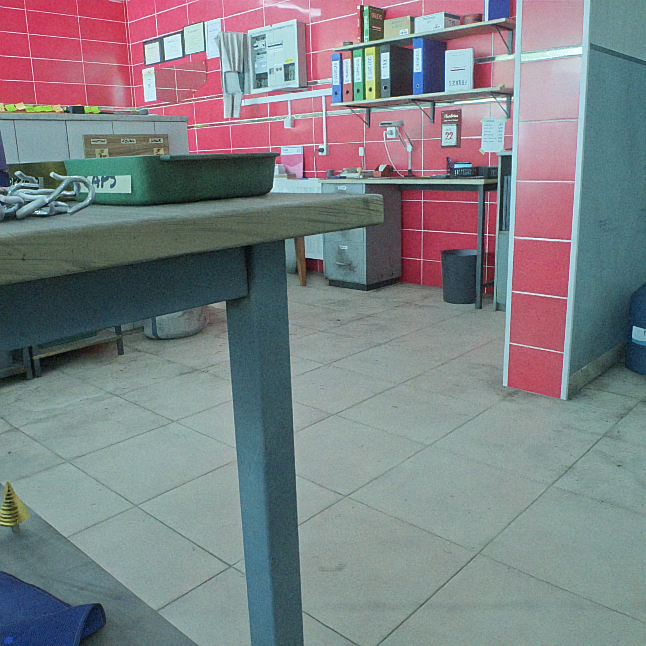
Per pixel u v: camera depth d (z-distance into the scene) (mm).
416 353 2931
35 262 328
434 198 4254
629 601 1265
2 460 1977
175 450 2019
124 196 494
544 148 2180
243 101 5283
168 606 1301
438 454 1936
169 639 801
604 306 2492
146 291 443
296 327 3448
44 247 330
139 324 3546
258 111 5221
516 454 1918
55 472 1891
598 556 1415
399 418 2213
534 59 2137
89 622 811
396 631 1214
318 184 4746
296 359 2900
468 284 3816
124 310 432
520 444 1983
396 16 4155
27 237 323
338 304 3955
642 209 2678
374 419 2212
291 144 5044
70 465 1934
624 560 1396
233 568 1421
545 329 2318
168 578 1391
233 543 1515
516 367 2431
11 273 320
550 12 2067
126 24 6196
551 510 1608
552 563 1398
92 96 6059
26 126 2929
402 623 1240
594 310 2412
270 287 523
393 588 1338
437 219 4272
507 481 1761
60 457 1989
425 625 1227
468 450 1956
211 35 5411
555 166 2167
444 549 1466
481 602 1285
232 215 420
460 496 1693
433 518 1595
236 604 1303
